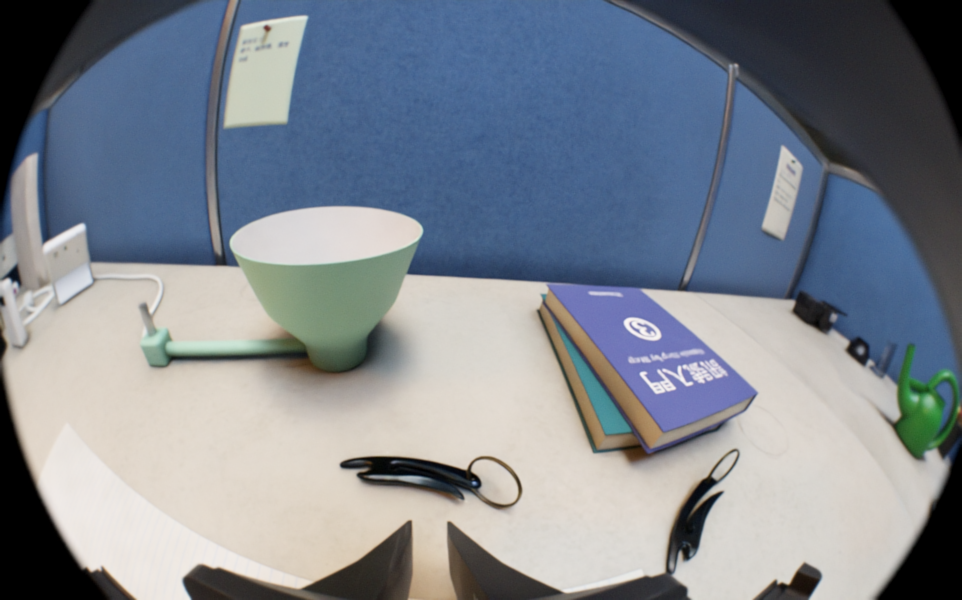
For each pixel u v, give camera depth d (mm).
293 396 173
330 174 326
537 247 424
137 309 184
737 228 482
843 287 453
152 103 188
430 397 201
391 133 320
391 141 325
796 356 314
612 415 178
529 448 173
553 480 153
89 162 154
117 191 217
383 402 189
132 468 66
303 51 244
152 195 253
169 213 277
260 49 223
